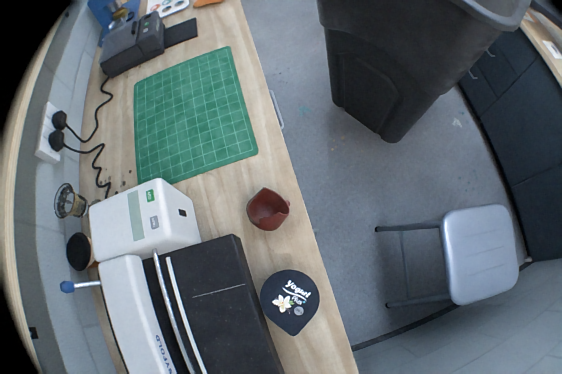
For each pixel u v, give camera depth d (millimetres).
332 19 843
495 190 1513
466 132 1585
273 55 1660
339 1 725
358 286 1388
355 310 1363
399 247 1431
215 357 468
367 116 1424
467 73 1438
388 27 706
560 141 919
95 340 487
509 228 832
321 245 1425
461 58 625
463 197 1496
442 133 1575
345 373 532
